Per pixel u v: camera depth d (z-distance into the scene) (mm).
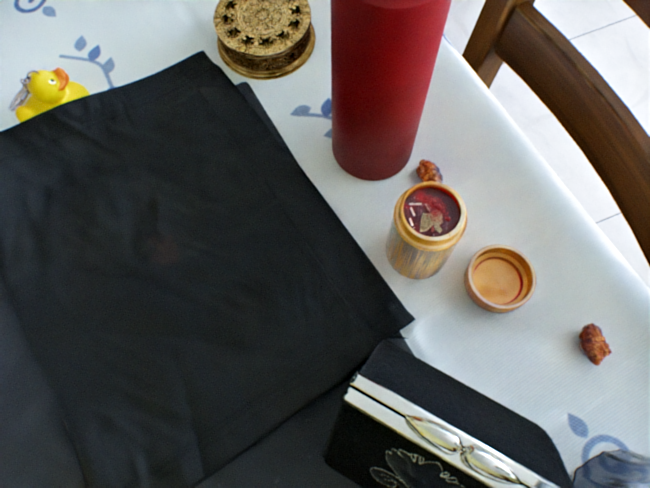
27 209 345
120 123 369
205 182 353
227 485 291
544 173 352
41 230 342
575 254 331
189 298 324
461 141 363
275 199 347
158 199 349
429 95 377
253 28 374
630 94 1266
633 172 428
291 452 296
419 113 302
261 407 301
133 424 298
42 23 410
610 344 314
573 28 1340
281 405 301
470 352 315
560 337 317
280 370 308
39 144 355
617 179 450
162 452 293
